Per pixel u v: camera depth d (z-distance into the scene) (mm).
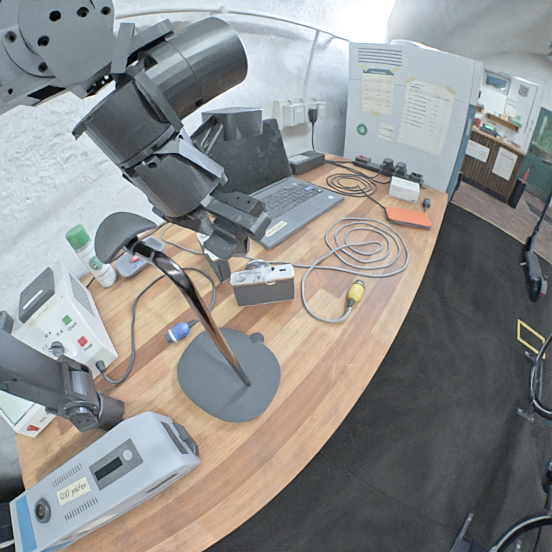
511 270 1346
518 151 1607
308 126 1008
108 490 124
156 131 108
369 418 870
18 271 366
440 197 651
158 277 468
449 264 1493
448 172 696
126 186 541
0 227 273
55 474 116
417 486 566
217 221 175
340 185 714
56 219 419
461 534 288
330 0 421
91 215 503
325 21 522
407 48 475
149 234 598
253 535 512
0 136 176
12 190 266
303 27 502
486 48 1359
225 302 414
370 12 545
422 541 341
